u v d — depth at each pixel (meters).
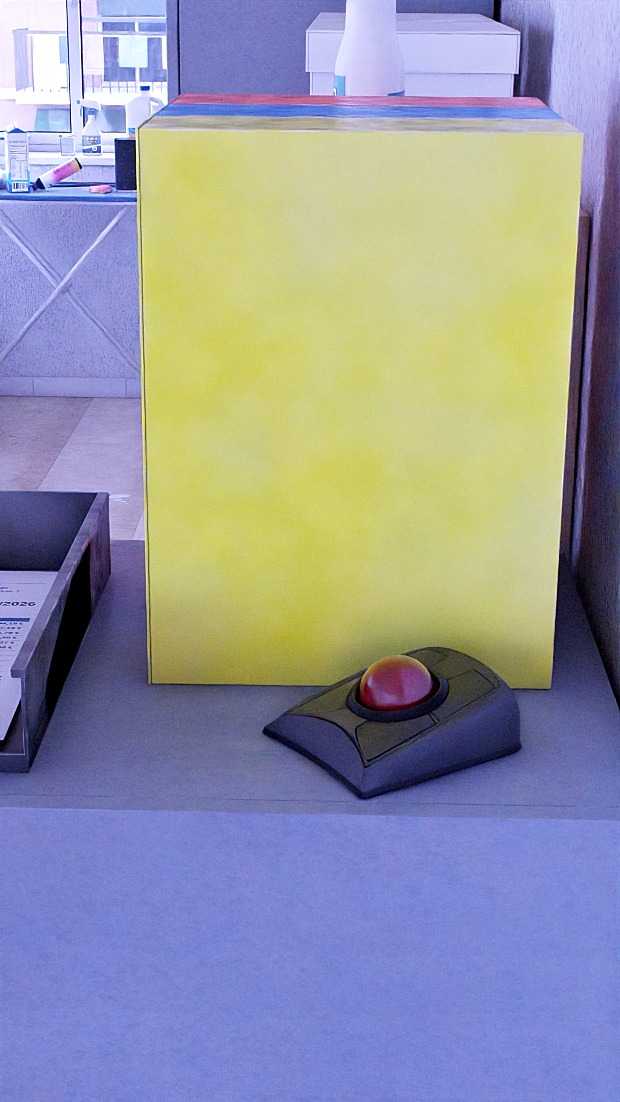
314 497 1.078
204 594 1.100
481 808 0.960
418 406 1.058
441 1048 0.998
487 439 1.064
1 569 1.322
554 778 0.996
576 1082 1.002
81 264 6.875
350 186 1.016
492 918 0.969
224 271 1.033
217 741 1.039
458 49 1.607
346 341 1.046
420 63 1.612
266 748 1.031
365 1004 0.990
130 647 1.180
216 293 1.038
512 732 1.021
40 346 7.342
